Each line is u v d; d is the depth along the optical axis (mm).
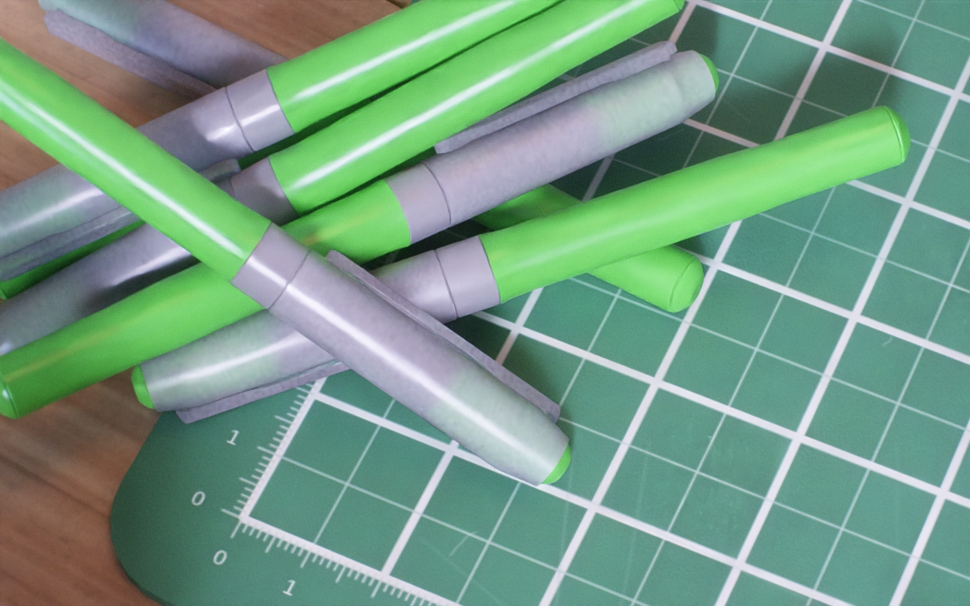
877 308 466
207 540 443
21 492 451
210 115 451
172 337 439
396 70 452
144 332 437
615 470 450
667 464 450
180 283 440
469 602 438
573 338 463
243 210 433
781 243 473
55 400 436
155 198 428
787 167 452
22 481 452
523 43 446
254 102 450
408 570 441
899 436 453
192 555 442
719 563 441
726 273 470
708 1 500
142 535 444
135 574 440
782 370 460
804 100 489
